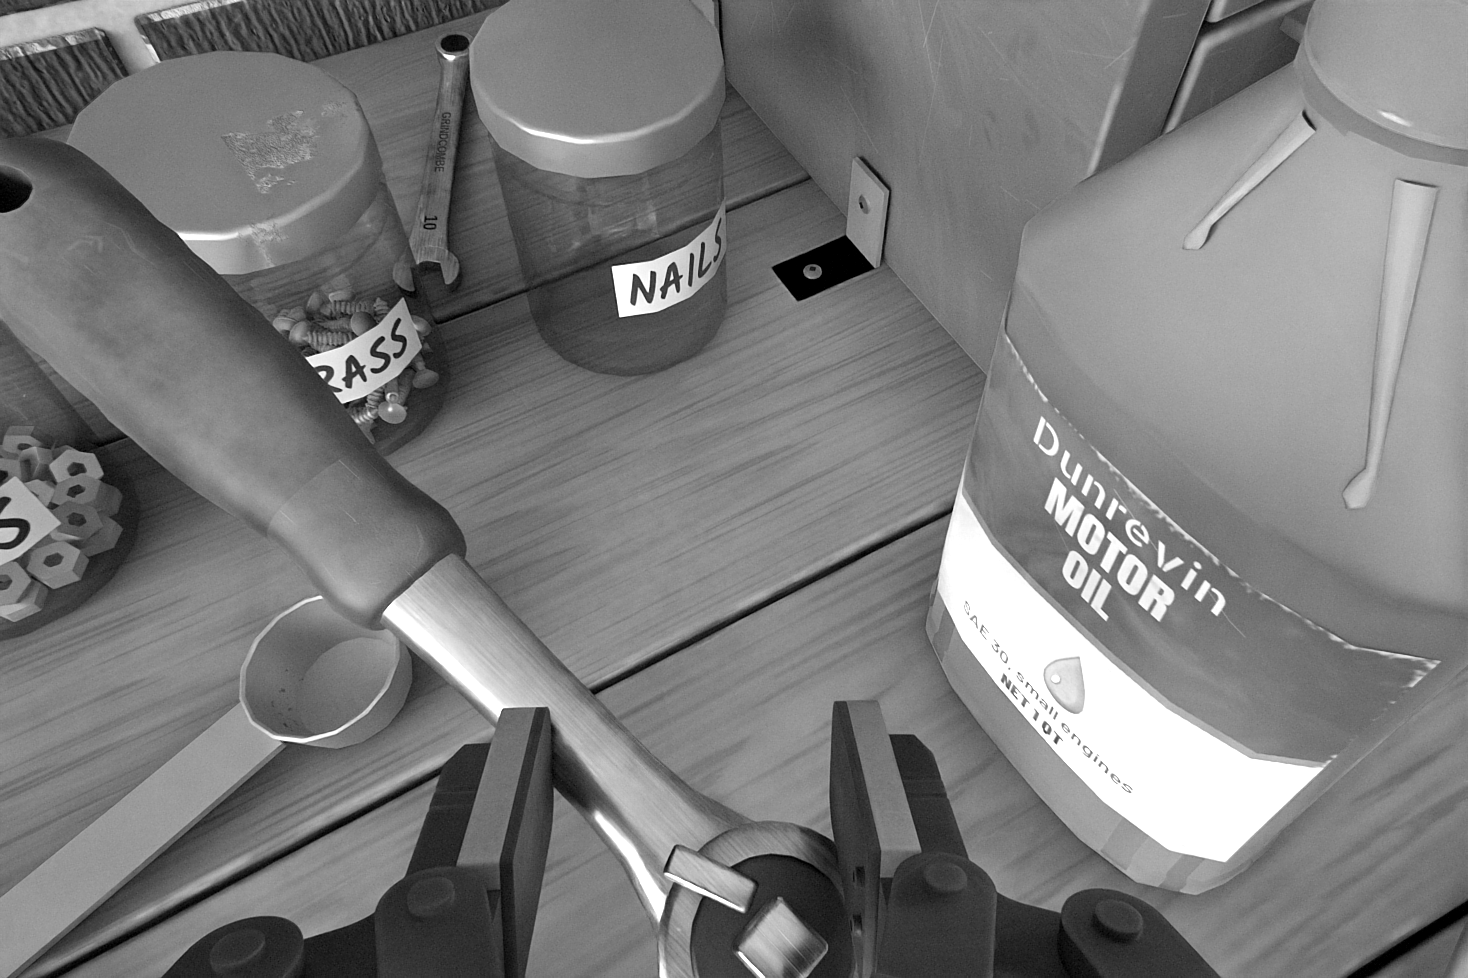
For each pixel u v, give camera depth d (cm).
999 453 25.3
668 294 37.4
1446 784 32.4
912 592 35.5
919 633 34.8
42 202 20.3
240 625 35.1
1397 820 31.8
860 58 39.0
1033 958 13.9
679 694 33.7
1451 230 16.0
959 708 33.4
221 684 34.0
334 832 31.7
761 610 35.3
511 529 36.9
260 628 35.0
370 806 32.4
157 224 20.9
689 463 38.3
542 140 32.2
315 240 31.0
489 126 33.7
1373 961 41.9
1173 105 31.2
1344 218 16.4
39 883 30.2
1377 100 15.2
